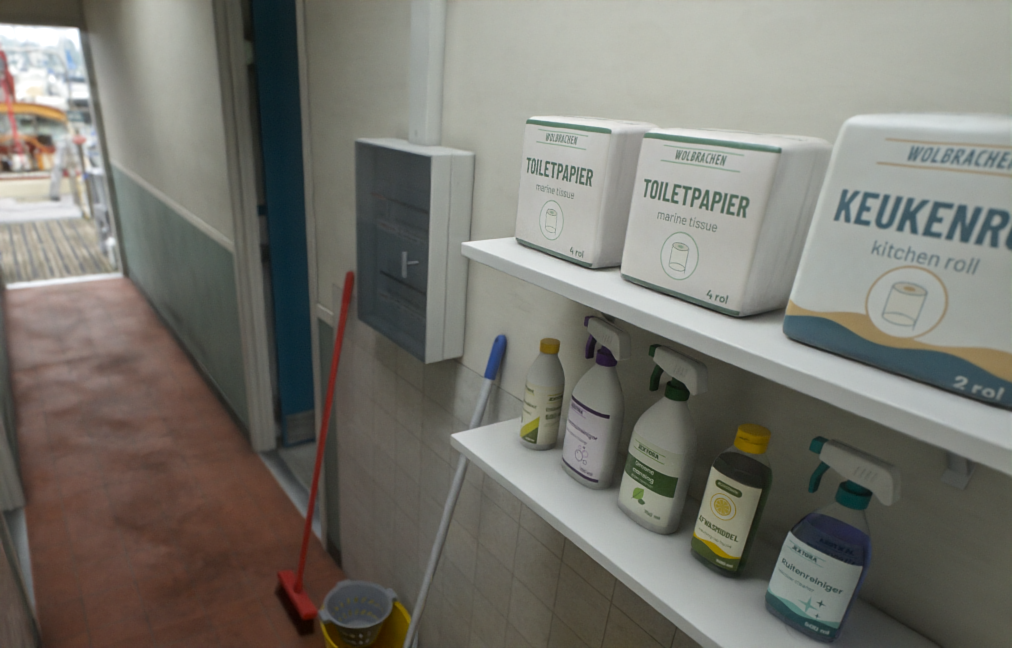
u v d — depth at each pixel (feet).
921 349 2.046
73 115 28.155
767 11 2.790
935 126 1.907
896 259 2.044
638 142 2.980
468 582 6.126
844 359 2.260
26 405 13.451
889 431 2.722
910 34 2.388
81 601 8.578
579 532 3.363
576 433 3.697
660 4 3.207
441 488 6.191
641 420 3.296
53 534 9.787
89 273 22.001
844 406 2.074
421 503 6.621
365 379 7.155
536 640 5.342
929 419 1.880
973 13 2.233
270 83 9.438
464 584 6.202
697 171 2.587
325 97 6.556
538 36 3.937
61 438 12.297
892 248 2.047
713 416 3.447
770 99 2.853
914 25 2.374
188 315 14.709
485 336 5.071
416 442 6.432
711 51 3.036
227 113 9.430
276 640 8.066
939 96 2.353
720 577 3.077
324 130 6.735
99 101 19.398
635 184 2.874
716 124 3.089
